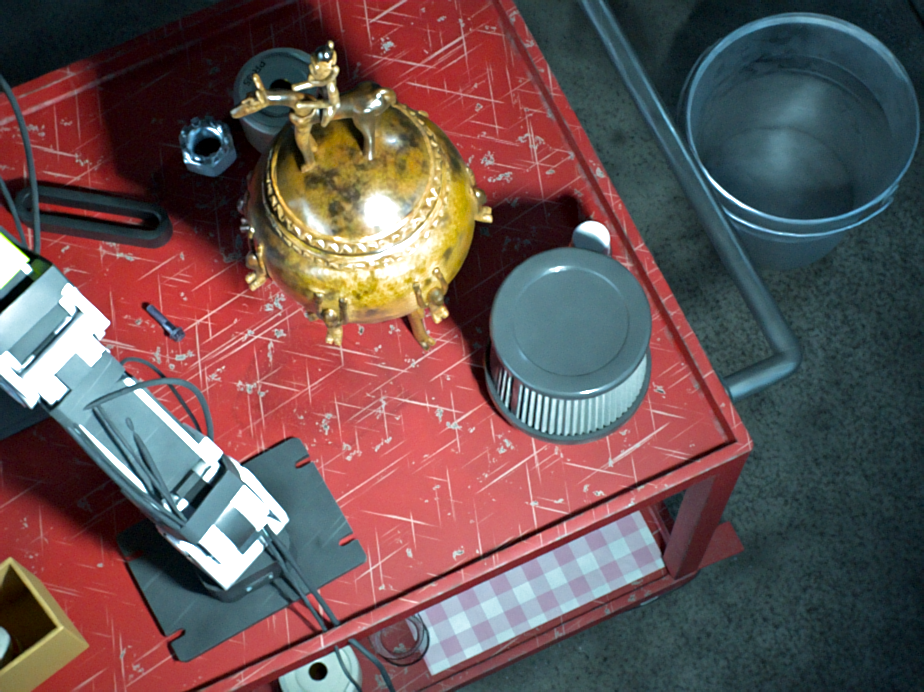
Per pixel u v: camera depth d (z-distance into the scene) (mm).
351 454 1652
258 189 1461
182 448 1468
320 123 1412
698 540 1936
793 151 2525
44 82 1747
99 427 1425
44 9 2639
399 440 1654
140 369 1684
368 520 1632
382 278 1435
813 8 2596
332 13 1790
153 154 1751
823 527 2365
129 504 1645
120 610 1615
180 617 1601
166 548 1621
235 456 1655
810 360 2435
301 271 1441
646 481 1634
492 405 1661
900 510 2368
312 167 1395
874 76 2334
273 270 1466
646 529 2168
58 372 1362
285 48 1713
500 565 1587
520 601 2147
